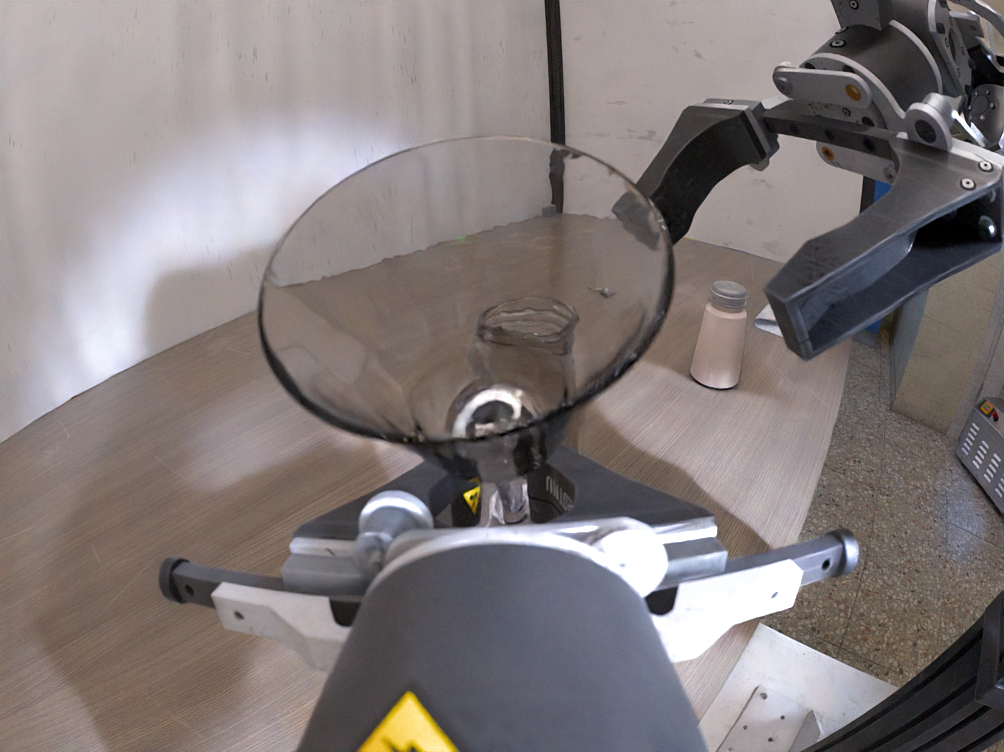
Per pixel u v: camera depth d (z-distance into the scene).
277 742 0.166
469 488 0.152
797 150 0.729
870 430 1.378
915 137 0.076
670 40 0.796
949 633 0.598
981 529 0.823
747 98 0.754
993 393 1.023
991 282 0.926
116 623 0.207
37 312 0.415
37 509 0.286
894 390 1.479
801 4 0.538
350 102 0.713
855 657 0.675
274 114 0.621
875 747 0.139
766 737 0.290
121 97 0.404
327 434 0.416
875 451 1.274
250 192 0.649
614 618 0.052
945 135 0.064
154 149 0.490
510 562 0.061
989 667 0.075
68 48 0.278
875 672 0.617
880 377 1.695
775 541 0.276
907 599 0.749
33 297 0.402
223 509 0.326
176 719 0.160
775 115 0.145
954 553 0.801
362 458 0.386
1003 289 0.880
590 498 0.116
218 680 0.193
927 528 0.921
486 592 0.053
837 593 0.847
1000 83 0.083
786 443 0.367
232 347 0.604
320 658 0.072
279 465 0.377
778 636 0.401
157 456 0.383
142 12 0.348
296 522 0.319
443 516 0.136
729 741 0.298
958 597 0.672
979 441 0.991
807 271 0.092
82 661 0.167
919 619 0.682
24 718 0.095
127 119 0.431
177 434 0.417
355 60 0.680
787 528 0.284
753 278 0.766
